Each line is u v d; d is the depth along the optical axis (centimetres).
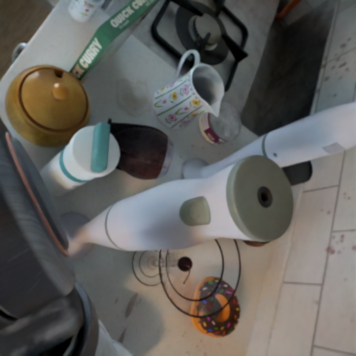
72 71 51.5
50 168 44.7
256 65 88.6
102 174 37.9
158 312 57.5
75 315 13.7
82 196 54.3
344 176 69.1
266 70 113.8
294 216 73.5
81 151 37.0
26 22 145.8
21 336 13.0
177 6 77.8
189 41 77.5
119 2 69.5
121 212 31.8
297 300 63.1
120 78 62.1
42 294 10.2
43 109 45.5
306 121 43.8
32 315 13.0
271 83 111.2
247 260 69.9
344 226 63.2
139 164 53.1
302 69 100.9
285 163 48.0
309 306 60.6
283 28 123.5
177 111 61.2
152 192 28.2
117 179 58.1
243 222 19.6
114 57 62.3
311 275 63.4
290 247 70.7
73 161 36.9
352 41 89.6
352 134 39.4
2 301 9.5
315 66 96.4
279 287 67.1
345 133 39.7
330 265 61.4
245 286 68.4
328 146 41.8
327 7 107.9
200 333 60.9
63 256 11.3
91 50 46.0
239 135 75.5
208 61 79.4
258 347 63.8
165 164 54.4
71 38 58.5
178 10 77.5
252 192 20.5
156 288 58.1
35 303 10.4
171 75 68.5
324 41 99.3
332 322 55.9
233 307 61.3
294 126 45.2
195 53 58.3
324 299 59.0
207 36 75.4
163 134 55.3
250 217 20.0
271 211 21.0
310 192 74.2
